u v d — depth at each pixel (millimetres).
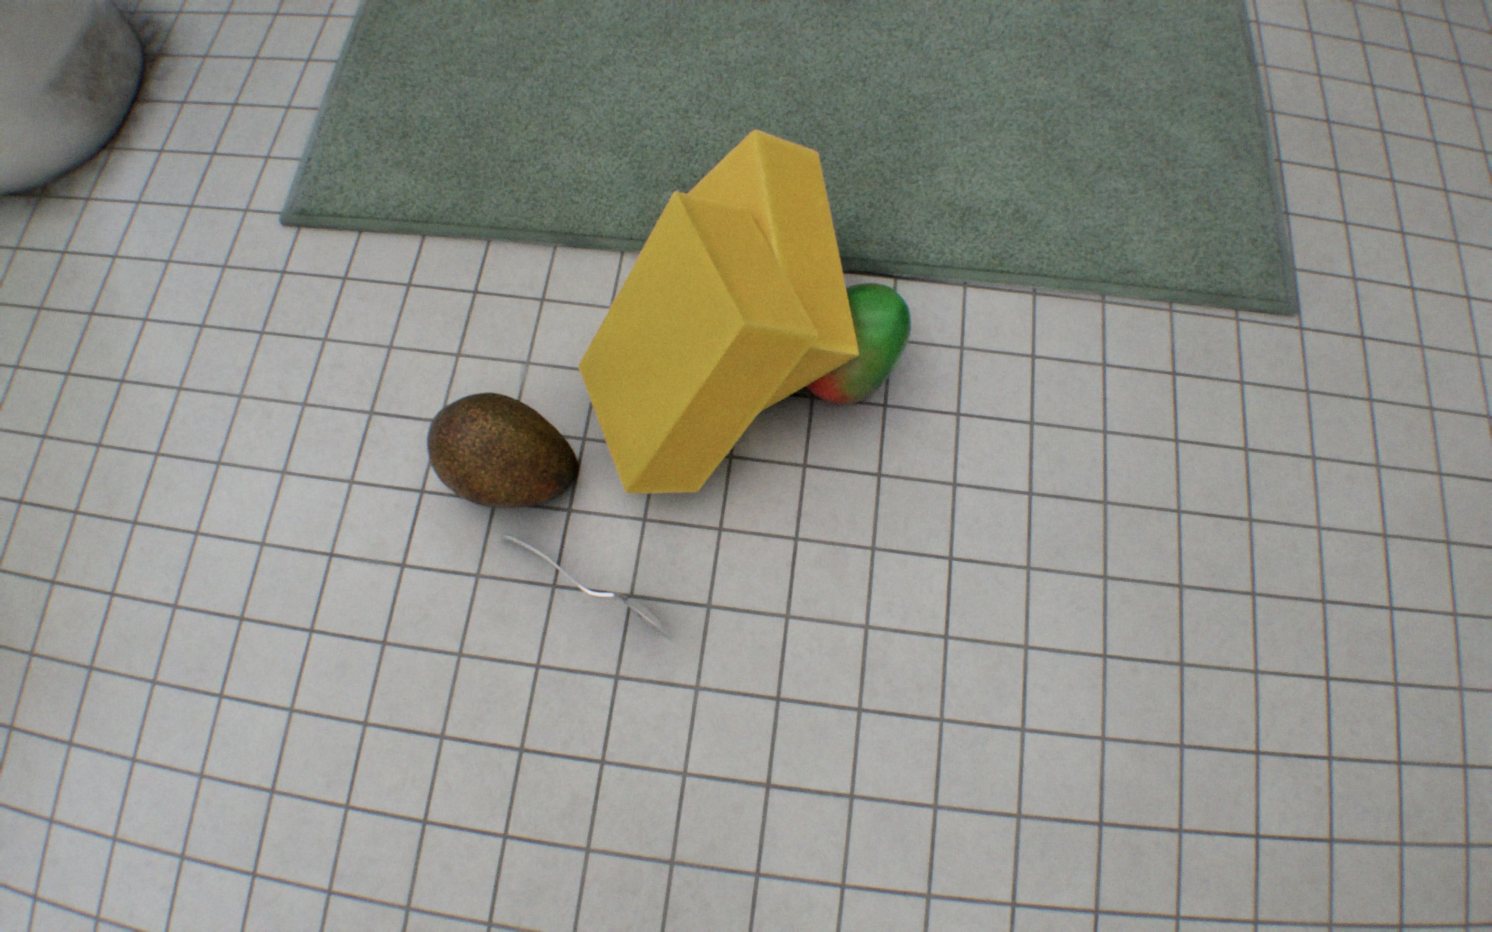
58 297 650
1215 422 613
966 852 518
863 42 720
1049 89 704
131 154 696
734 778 534
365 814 525
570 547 583
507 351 632
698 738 542
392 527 587
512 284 650
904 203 666
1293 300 639
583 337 635
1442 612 565
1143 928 502
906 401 618
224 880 509
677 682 553
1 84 583
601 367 566
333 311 643
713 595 572
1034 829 523
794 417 614
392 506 592
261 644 560
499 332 637
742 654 559
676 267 500
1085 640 561
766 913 507
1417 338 636
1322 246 663
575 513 591
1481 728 537
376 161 681
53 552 580
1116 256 651
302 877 511
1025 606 569
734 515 590
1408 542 582
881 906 508
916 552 581
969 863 516
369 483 598
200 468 601
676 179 674
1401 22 749
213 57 731
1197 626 564
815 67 711
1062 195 669
